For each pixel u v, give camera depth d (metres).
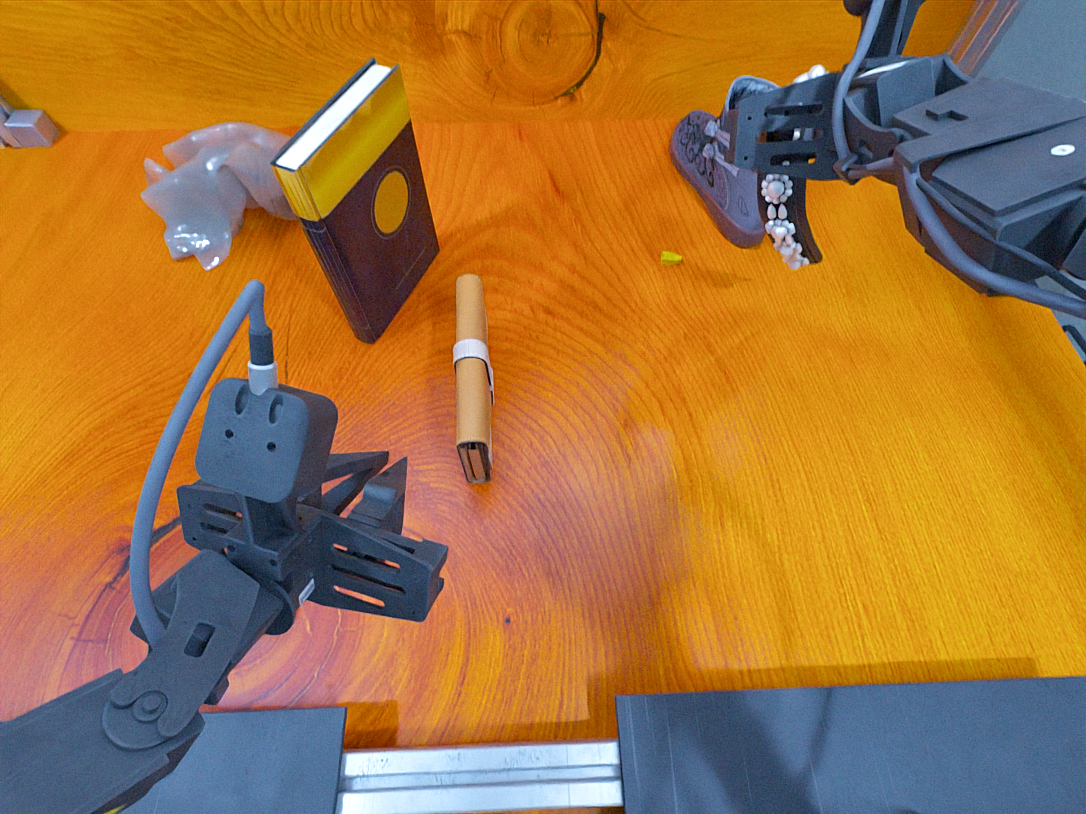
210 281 0.684
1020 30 1.432
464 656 0.478
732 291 0.679
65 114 0.804
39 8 0.685
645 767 0.400
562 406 0.599
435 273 0.692
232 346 0.636
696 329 0.651
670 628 0.489
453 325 0.652
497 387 0.611
